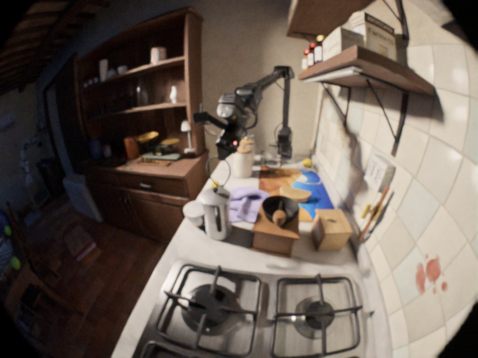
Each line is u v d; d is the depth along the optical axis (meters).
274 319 0.254
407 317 0.107
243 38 0.835
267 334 0.233
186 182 0.972
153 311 0.263
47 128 1.455
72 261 0.992
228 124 0.484
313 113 1.011
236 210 0.604
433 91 0.122
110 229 1.519
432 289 0.084
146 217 1.215
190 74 0.843
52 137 1.598
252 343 0.208
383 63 0.145
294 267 0.394
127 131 1.313
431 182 0.163
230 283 0.354
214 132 1.211
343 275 0.340
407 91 0.203
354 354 0.134
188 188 0.992
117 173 1.063
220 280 0.361
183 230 0.518
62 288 0.671
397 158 0.279
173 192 1.028
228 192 0.459
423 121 0.176
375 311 0.206
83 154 1.308
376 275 0.275
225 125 0.490
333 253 0.418
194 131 1.036
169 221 1.170
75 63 0.783
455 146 0.094
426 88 0.128
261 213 0.459
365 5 0.210
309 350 0.182
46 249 0.941
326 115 0.806
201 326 0.224
